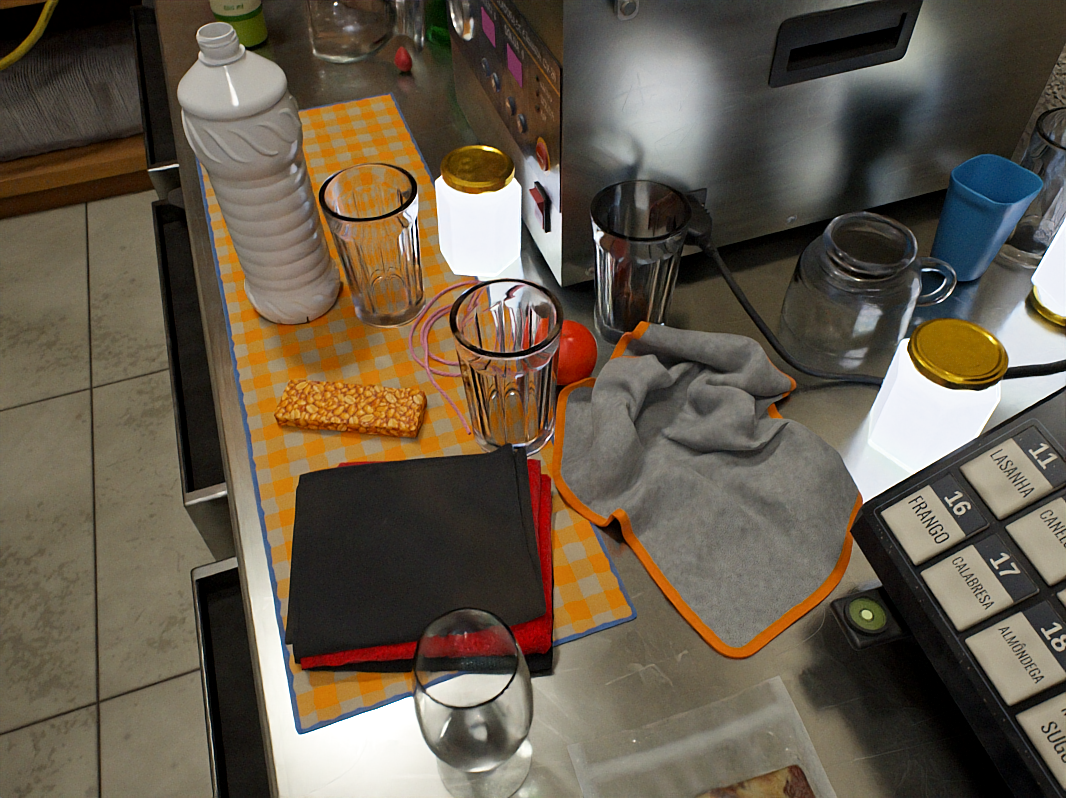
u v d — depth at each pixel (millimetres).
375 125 1002
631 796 519
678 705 554
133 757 1225
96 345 1763
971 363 606
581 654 577
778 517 631
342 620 567
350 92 1053
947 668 482
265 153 650
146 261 1934
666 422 699
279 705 559
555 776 527
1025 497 485
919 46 725
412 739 543
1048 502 480
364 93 1051
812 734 541
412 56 1108
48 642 1342
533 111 717
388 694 561
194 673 1304
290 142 663
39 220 2037
